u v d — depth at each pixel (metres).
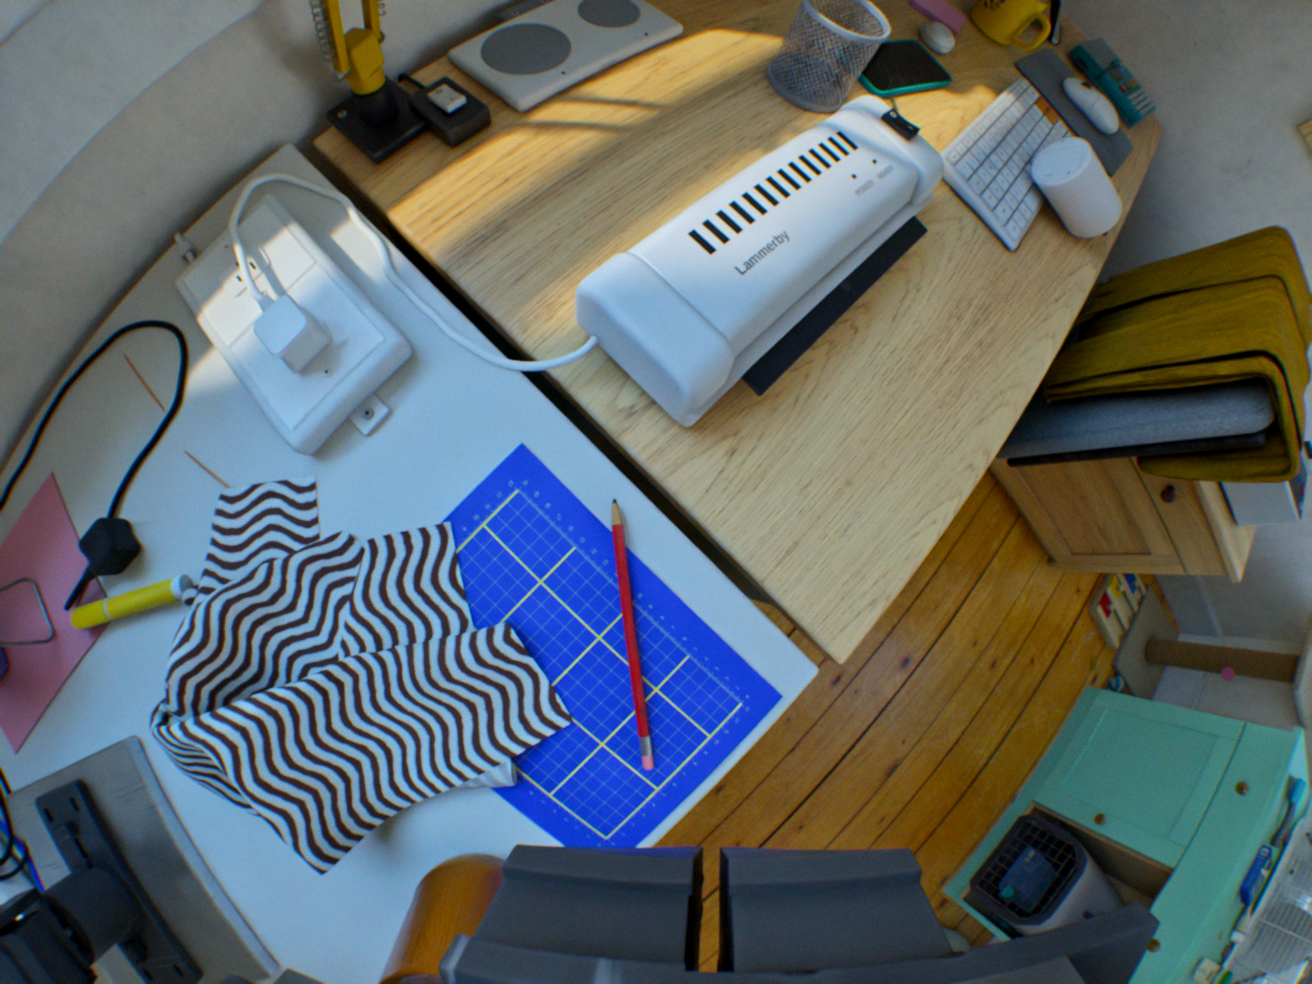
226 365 0.273
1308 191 0.408
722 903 0.081
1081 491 0.991
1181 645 1.213
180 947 0.211
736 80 0.375
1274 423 0.351
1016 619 1.258
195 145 0.237
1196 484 0.687
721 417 0.348
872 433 0.370
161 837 0.224
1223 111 0.456
